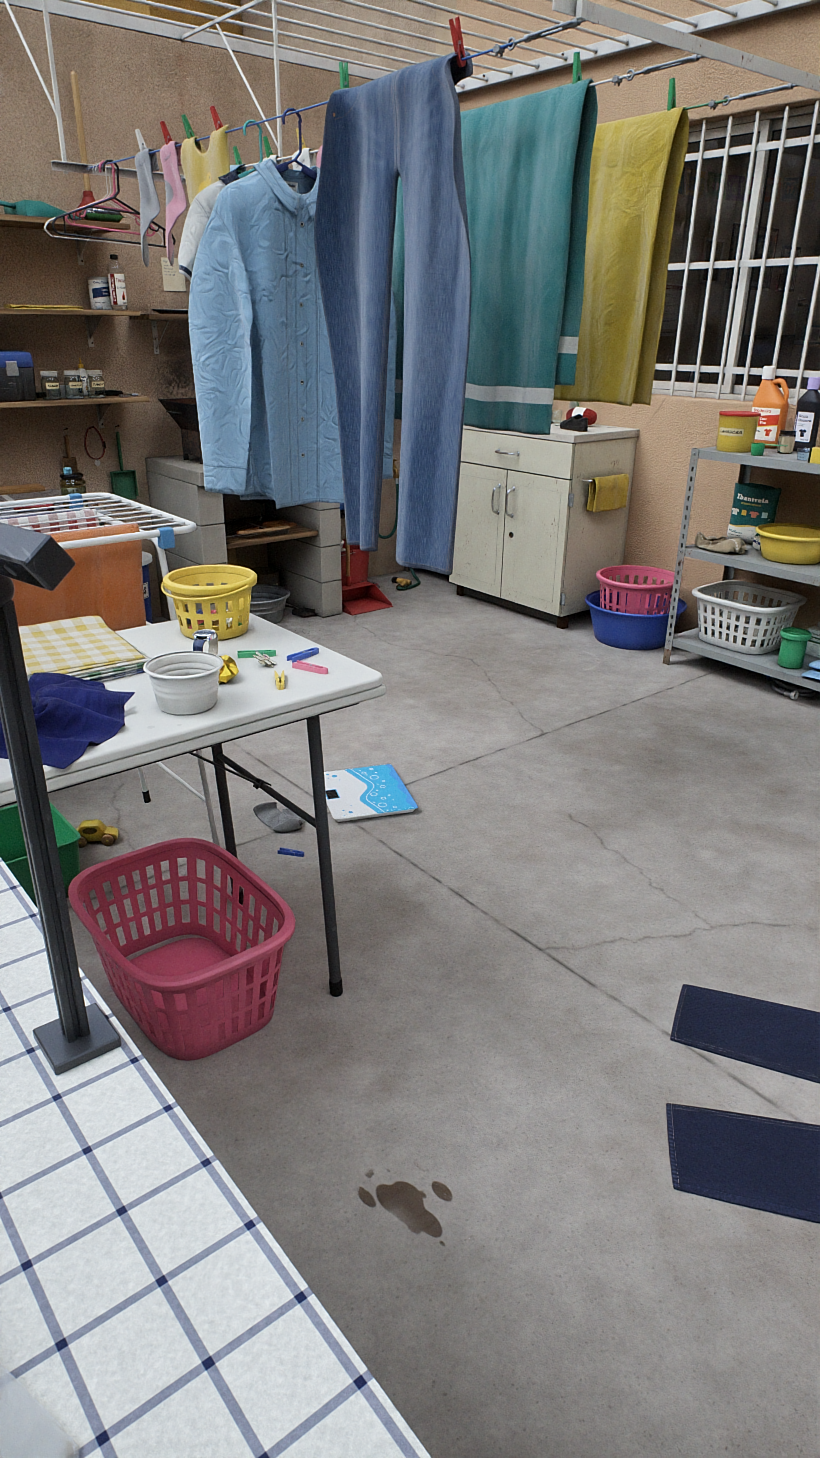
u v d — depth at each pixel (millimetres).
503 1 4196
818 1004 1962
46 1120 748
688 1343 1305
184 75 3752
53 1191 687
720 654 3707
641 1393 1243
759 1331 1321
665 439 4124
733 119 3596
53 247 3657
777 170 3461
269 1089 1729
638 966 2073
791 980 2034
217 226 2079
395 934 2172
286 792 2822
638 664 3926
